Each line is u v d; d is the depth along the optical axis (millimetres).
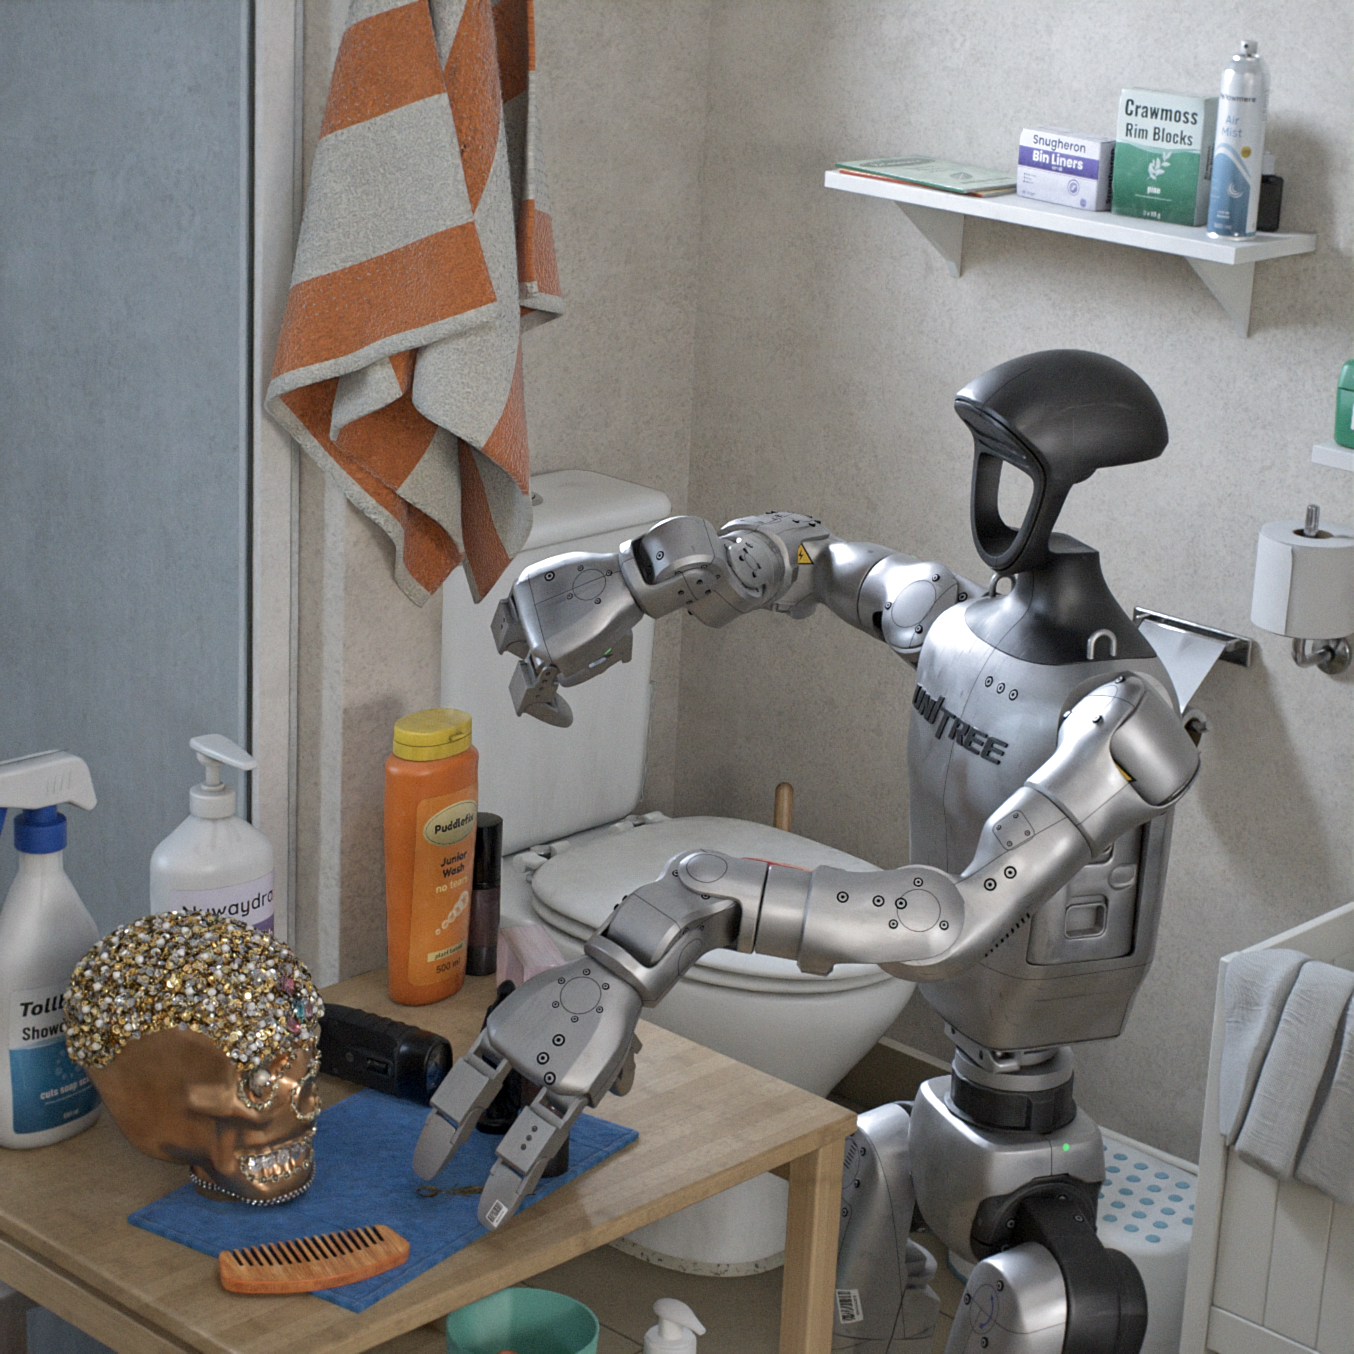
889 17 3747
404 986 2366
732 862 2071
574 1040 2002
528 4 2273
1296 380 3456
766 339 3979
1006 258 3696
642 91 3887
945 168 3660
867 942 2044
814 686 4035
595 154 3855
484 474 2372
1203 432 3553
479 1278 1989
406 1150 2142
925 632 2320
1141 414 2150
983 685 2198
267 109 2264
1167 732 2089
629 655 2395
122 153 2430
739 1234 3661
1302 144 3395
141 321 2454
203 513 2446
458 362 2219
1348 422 3156
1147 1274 3498
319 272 2243
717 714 4164
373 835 2444
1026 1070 2297
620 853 3692
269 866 2209
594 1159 2141
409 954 2356
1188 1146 3761
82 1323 2025
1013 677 2176
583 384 3937
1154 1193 3615
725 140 3963
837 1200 2254
